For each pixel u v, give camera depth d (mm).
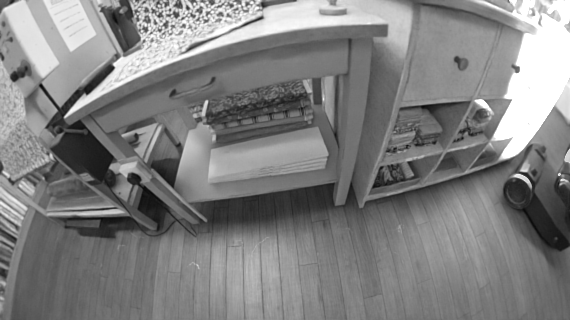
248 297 732
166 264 874
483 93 379
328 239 832
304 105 865
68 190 901
